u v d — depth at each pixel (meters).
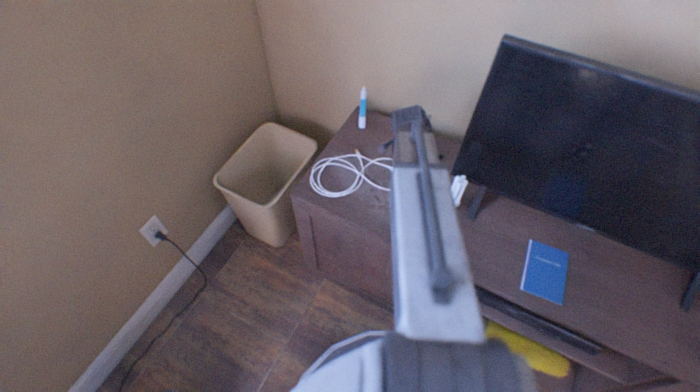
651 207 0.834
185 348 1.392
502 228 1.032
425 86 1.196
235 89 1.360
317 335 1.425
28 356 1.024
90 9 0.814
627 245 0.949
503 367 0.388
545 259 0.978
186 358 1.373
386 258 1.111
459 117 1.222
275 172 1.725
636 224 0.888
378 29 1.124
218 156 1.428
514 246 1.001
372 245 1.076
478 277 0.951
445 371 0.384
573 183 0.887
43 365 1.082
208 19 1.118
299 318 1.460
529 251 0.990
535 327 1.071
